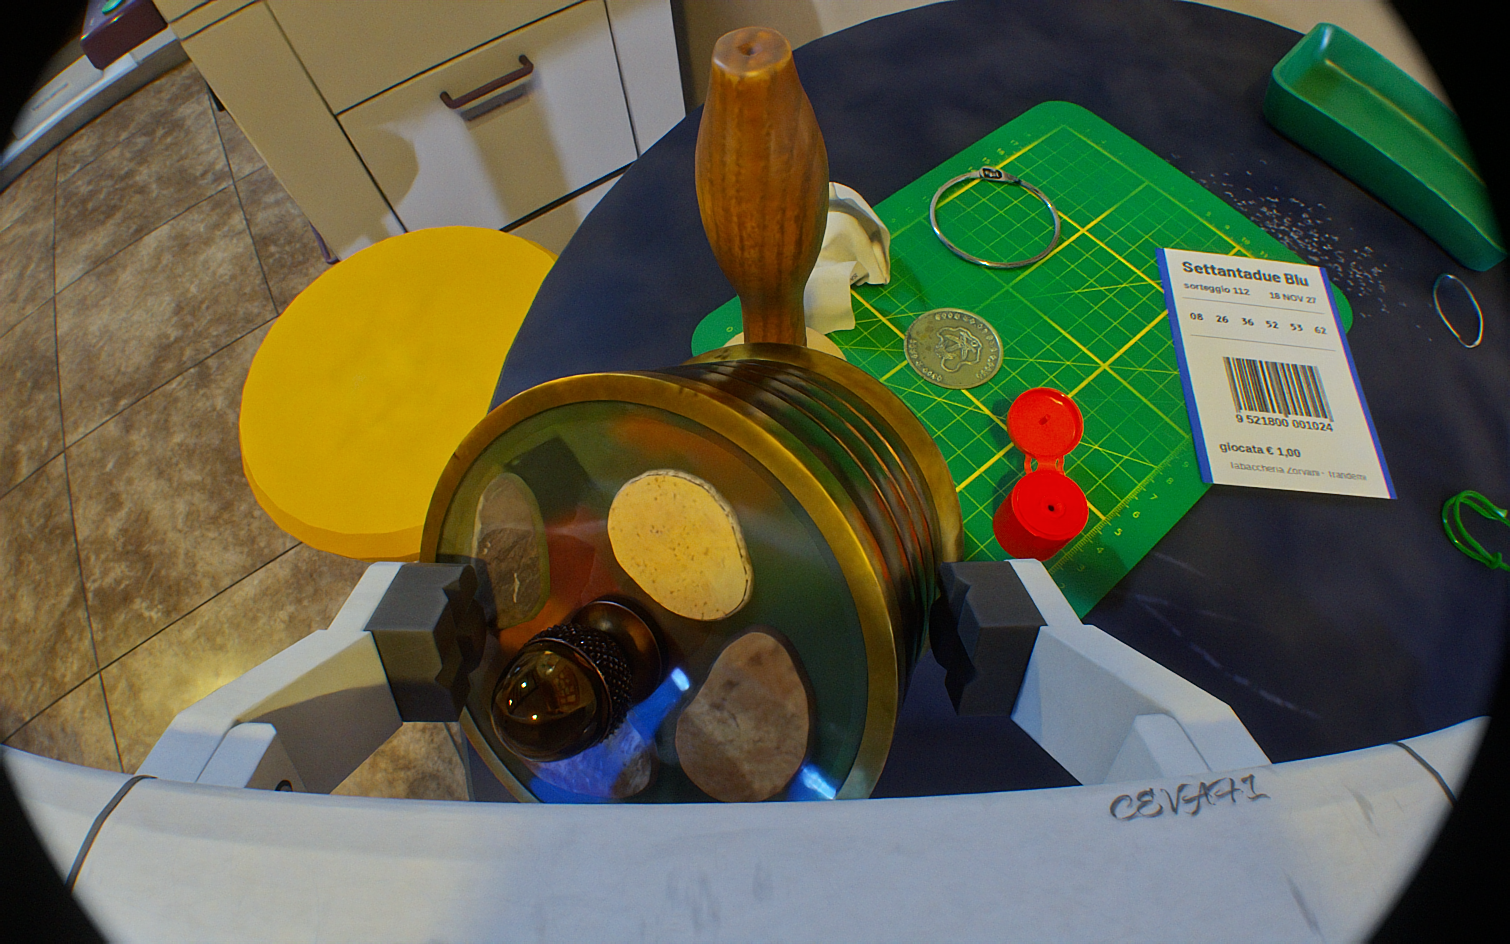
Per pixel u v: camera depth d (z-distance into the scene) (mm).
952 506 135
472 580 104
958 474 242
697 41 1223
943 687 213
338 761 86
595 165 1123
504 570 106
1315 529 226
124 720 1173
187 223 1776
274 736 70
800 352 141
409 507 507
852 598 85
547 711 78
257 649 1227
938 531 129
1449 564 216
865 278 269
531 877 51
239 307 1613
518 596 106
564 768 109
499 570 107
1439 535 221
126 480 1412
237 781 64
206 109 2026
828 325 268
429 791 1105
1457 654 201
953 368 261
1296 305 265
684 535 93
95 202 1877
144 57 2045
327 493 514
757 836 55
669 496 93
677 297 287
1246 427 242
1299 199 296
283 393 555
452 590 97
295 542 1321
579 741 80
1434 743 60
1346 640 209
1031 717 95
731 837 55
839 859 53
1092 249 284
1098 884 50
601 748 105
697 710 97
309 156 840
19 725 1167
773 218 122
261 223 1743
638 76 1038
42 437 1486
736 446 88
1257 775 59
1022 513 210
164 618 1263
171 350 1570
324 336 579
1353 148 284
